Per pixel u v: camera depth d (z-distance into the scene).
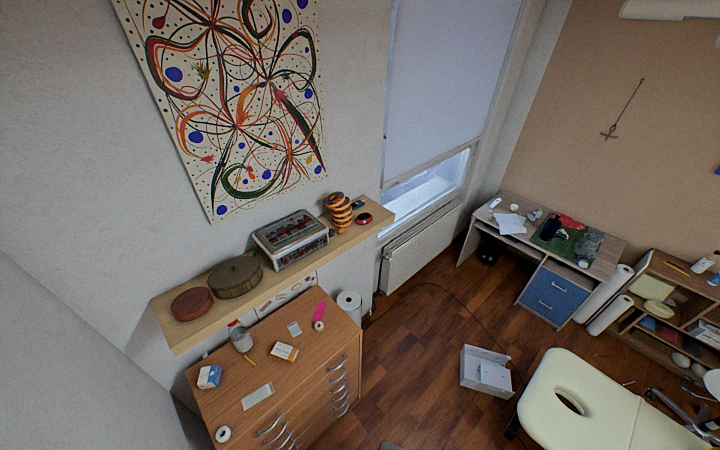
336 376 1.488
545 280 2.348
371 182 1.612
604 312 2.322
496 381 2.059
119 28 0.648
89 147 0.712
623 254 2.395
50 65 0.605
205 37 0.747
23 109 0.609
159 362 1.193
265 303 1.481
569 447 1.312
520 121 2.542
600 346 2.389
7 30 0.547
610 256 2.179
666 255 2.145
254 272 1.048
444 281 2.905
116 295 0.935
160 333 1.126
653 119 1.920
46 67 0.602
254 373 1.238
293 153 1.120
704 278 1.970
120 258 0.888
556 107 2.296
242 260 1.089
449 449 1.816
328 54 1.040
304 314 1.474
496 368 2.132
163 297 1.031
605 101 2.060
